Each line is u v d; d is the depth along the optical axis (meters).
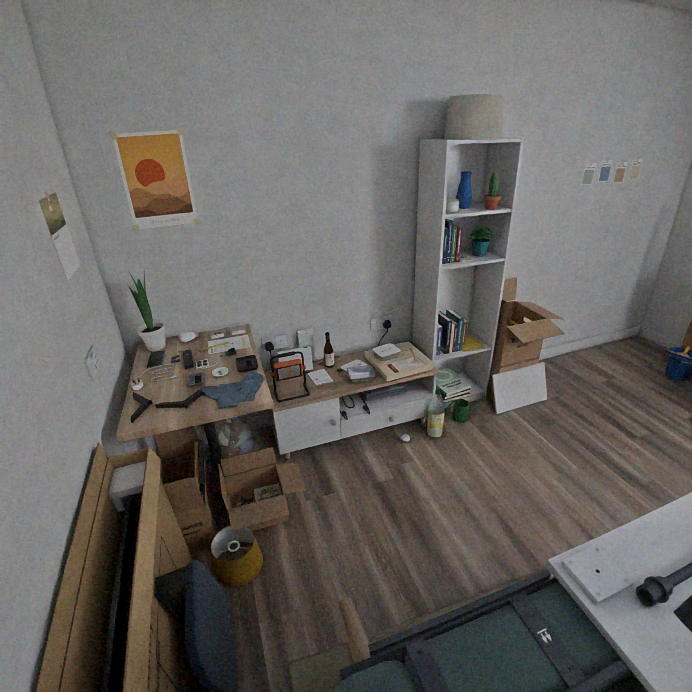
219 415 1.594
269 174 1.988
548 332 2.475
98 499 1.294
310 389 2.272
